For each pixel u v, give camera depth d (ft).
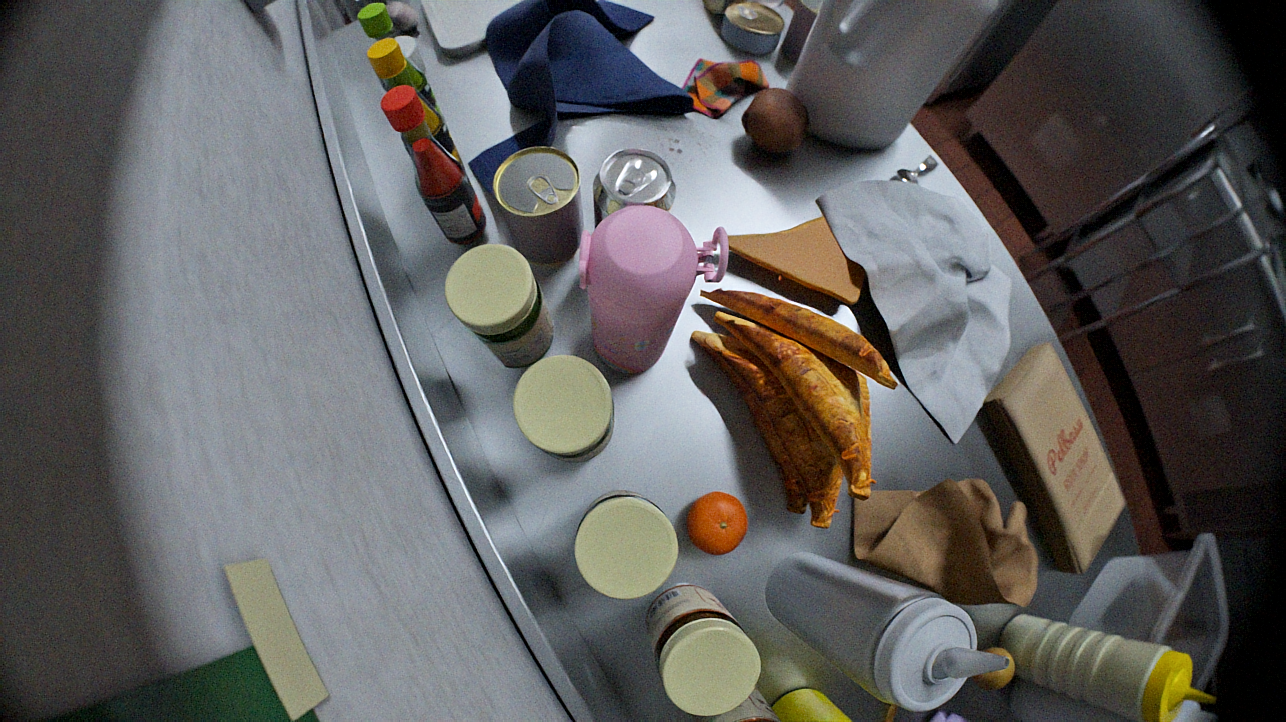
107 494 0.207
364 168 1.460
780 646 1.137
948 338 1.247
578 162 1.536
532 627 0.874
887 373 0.939
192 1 0.523
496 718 0.578
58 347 0.198
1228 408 2.322
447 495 0.973
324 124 1.227
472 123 1.597
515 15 1.511
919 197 1.417
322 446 0.569
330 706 0.313
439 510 0.880
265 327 0.547
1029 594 0.936
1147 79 2.109
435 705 0.467
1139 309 2.620
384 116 1.628
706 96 1.601
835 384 1.040
